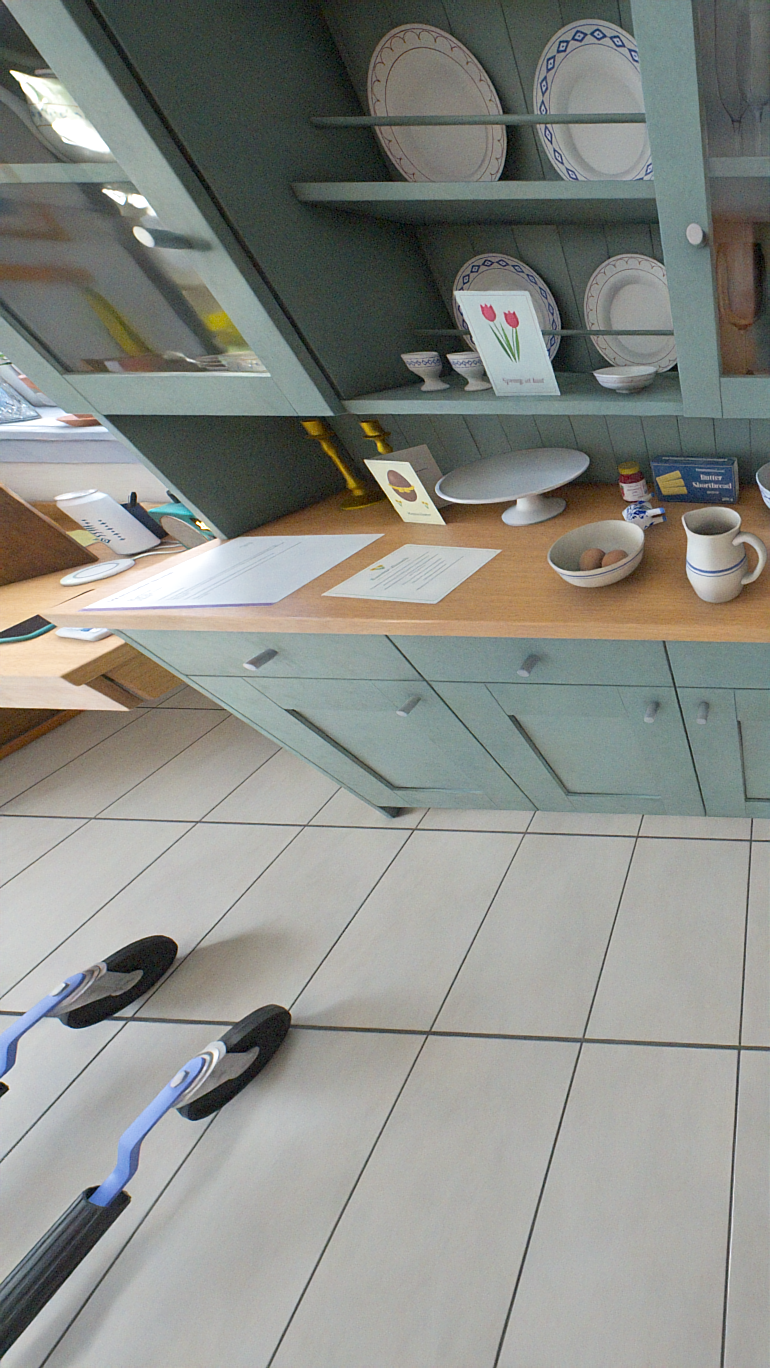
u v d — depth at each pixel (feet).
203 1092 2.078
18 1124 2.177
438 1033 2.450
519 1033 2.448
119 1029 2.463
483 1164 2.075
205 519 2.300
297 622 1.805
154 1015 2.510
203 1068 2.094
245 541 2.368
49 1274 1.687
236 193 1.488
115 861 3.203
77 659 2.136
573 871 3.145
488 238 2.226
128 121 1.267
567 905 2.968
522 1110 2.214
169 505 2.861
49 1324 1.751
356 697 2.311
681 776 2.806
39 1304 1.665
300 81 1.681
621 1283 1.823
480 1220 1.948
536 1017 2.502
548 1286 1.818
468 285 2.312
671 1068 2.335
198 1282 1.826
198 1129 2.164
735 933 2.835
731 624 1.757
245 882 3.086
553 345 2.425
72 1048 2.399
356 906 2.963
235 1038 2.212
